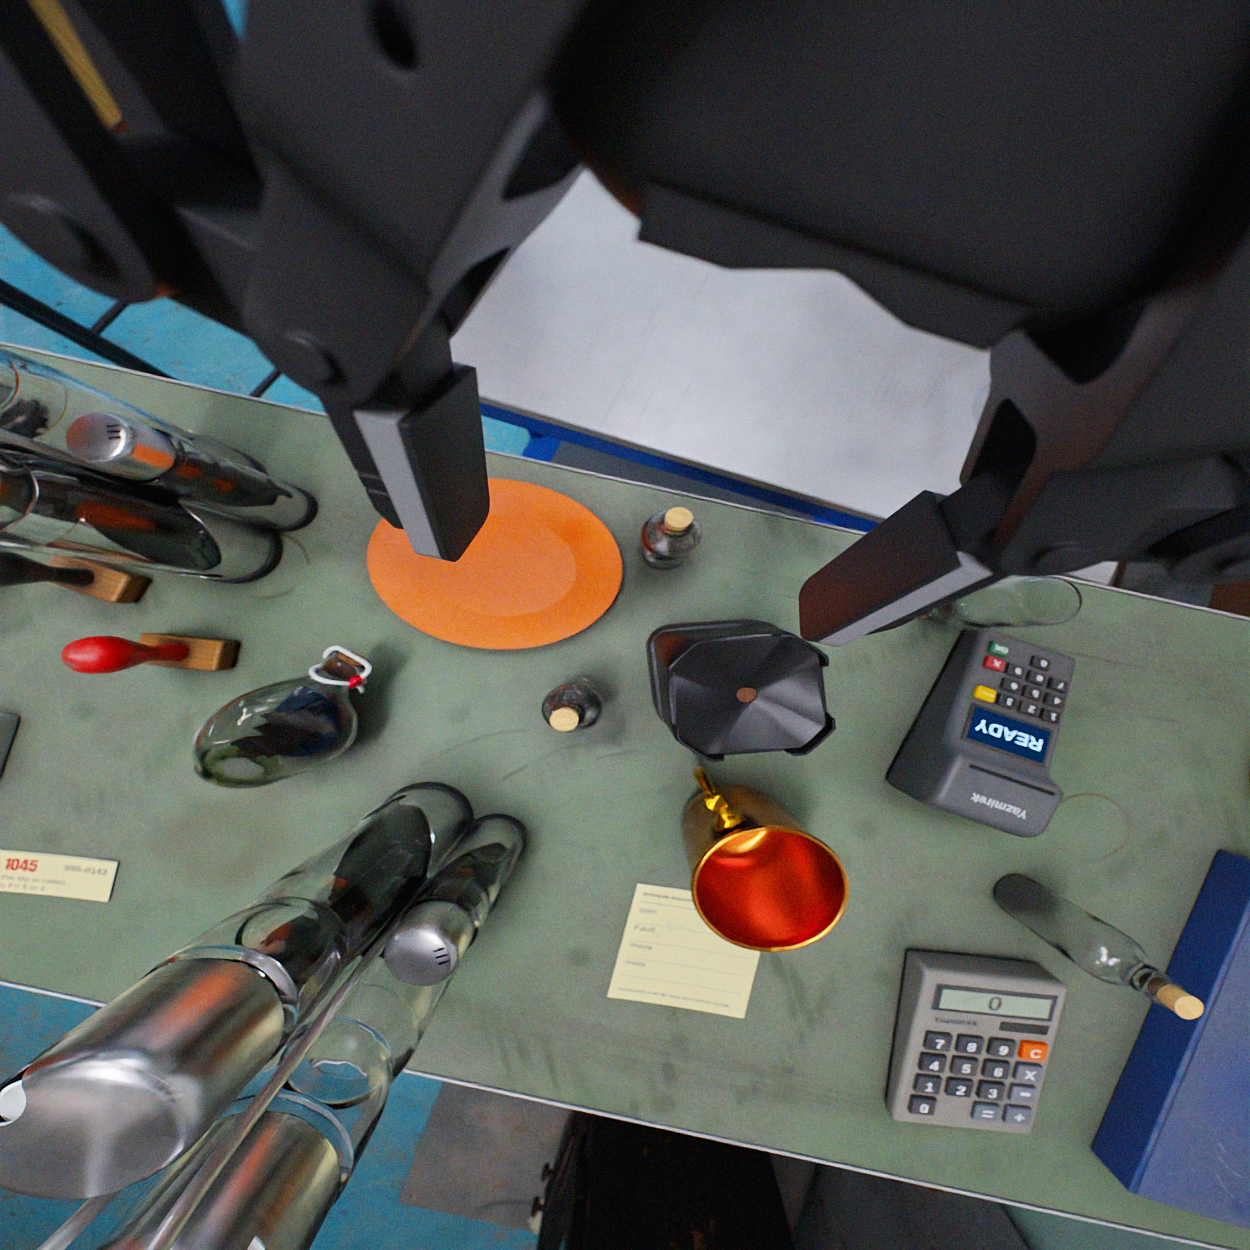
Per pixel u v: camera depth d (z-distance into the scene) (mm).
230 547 290
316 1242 1172
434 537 73
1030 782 275
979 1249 779
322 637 329
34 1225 1164
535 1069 313
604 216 408
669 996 316
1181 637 339
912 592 66
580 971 317
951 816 328
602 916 320
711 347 402
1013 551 54
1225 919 309
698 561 336
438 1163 1184
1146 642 338
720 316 403
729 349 402
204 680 325
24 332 1308
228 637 327
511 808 323
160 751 322
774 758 328
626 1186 847
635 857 322
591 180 409
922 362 404
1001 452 59
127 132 1240
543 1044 314
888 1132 314
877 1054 317
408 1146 1189
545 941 318
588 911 320
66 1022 1195
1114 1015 321
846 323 405
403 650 329
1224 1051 296
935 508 67
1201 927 317
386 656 328
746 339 402
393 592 317
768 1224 837
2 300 949
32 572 276
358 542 333
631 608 333
